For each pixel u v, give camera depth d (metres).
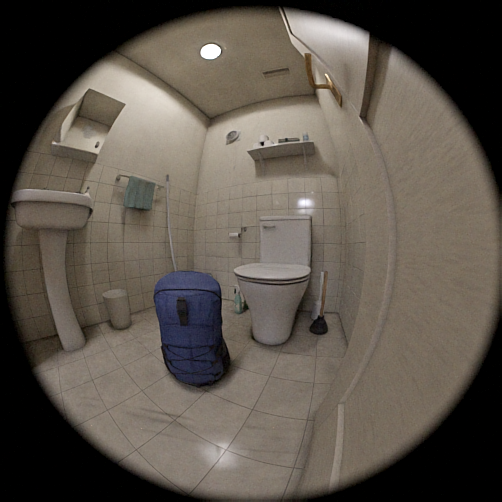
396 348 0.097
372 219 0.203
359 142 0.180
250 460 0.102
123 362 0.386
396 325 0.115
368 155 0.163
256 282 0.661
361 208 0.642
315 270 1.196
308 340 0.779
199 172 1.621
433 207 0.059
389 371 0.089
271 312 0.695
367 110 0.109
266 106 1.230
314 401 0.331
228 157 1.455
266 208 1.328
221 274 1.547
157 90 0.600
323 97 0.715
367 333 0.178
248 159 1.366
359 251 0.713
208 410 0.296
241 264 1.452
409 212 0.103
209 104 1.221
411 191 0.090
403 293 0.115
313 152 1.088
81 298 0.485
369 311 0.193
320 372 0.493
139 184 0.867
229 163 1.453
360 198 0.637
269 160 1.284
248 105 1.317
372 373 0.126
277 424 0.248
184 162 1.364
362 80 0.055
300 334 0.858
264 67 0.626
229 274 1.510
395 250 0.143
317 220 1.167
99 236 0.655
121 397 0.194
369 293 0.207
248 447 0.153
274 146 1.069
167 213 1.161
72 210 0.270
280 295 0.636
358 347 0.198
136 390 0.270
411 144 0.059
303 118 1.095
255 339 0.807
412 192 0.089
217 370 0.433
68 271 0.401
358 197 0.668
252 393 0.406
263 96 1.134
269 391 0.416
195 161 1.523
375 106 0.082
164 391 0.330
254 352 0.691
